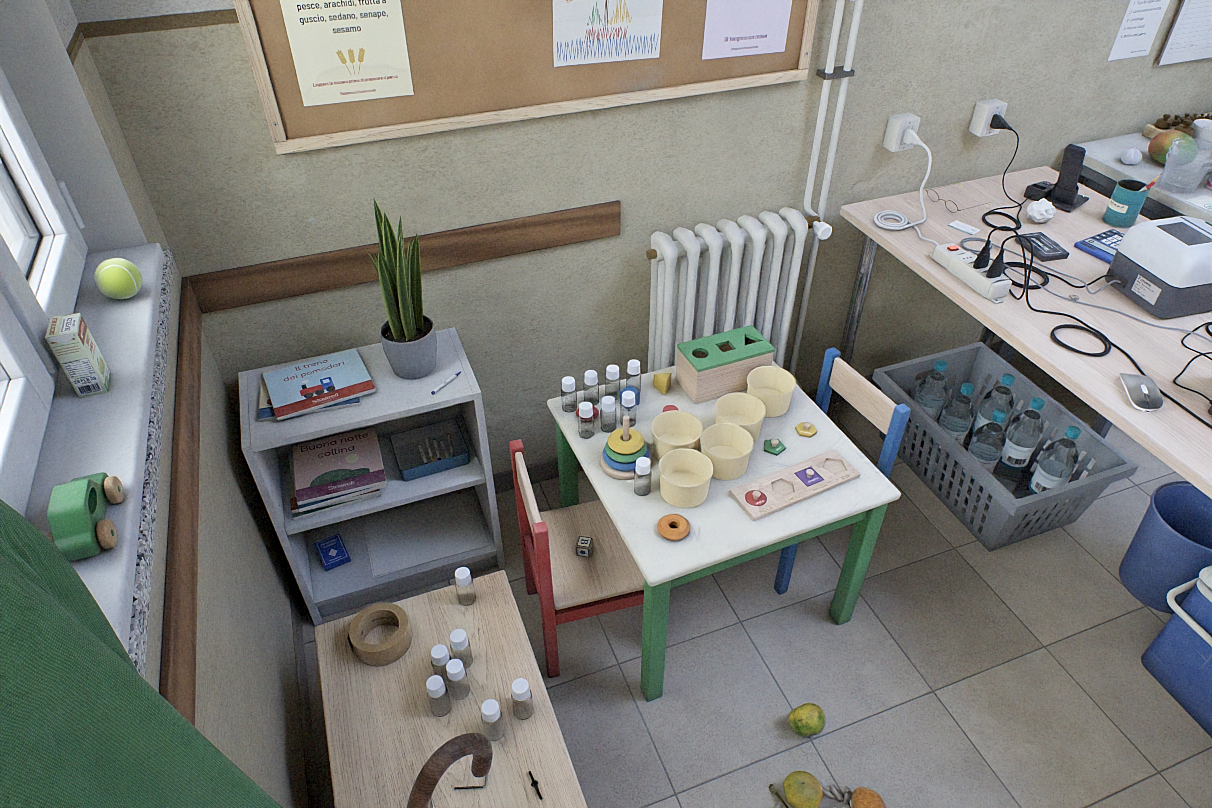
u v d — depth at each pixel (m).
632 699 1.867
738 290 2.153
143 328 1.233
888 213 2.072
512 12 1.568
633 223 1.980
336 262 1.749
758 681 1.901
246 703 1.331
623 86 1.742
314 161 1.616
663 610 1.643
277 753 1.461
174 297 1.551
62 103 1.268
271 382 1.757
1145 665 1.915
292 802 1.483
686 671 1.922
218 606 1.307
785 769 1.740
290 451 1.979
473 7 1.537
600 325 2.139
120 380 1.134
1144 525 2.008
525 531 1.931
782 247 2.007
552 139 1.771
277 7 1.421
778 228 1.976
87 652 0.503
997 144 2.257
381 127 1.607
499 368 2.104
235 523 1.592
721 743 1.785
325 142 1.582
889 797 1.693
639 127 1.829
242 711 1.293
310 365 1.803
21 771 0.462
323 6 1.445
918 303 2.550
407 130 1.625
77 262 1.271
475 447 1.980
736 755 1.764
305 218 1.680
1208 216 2.003
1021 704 1.853
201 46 1.426
